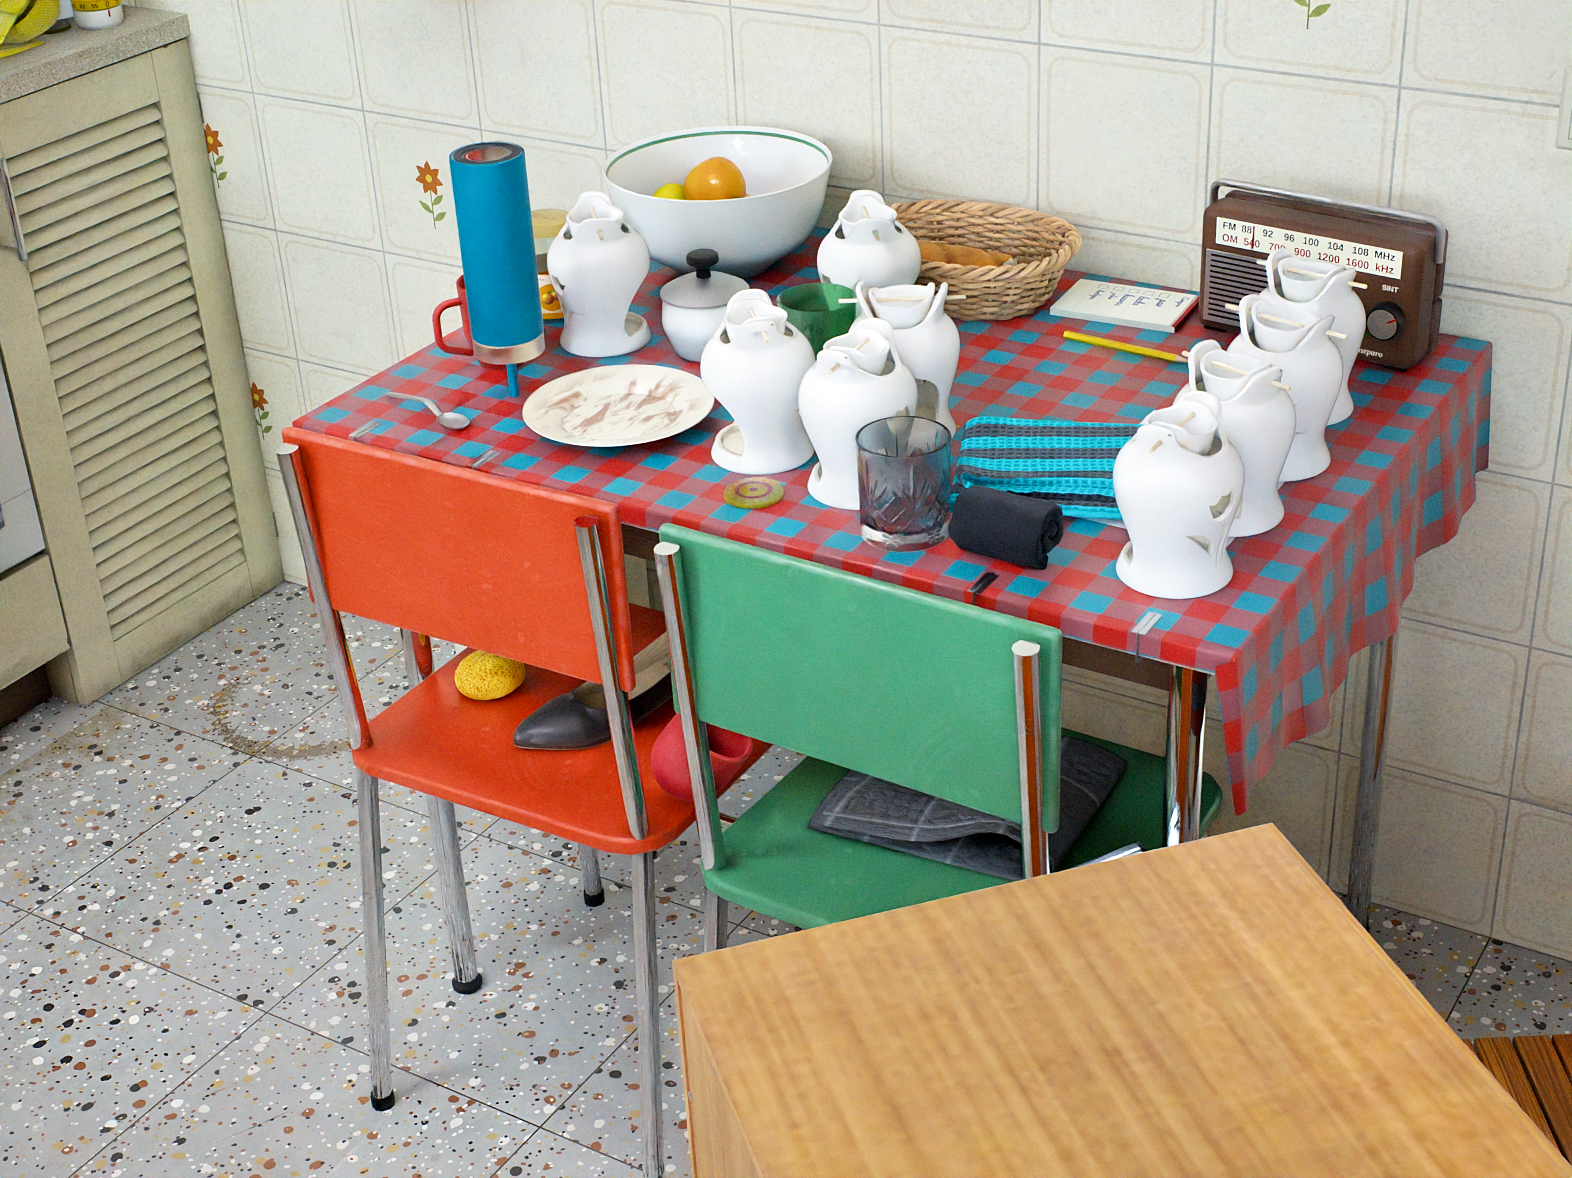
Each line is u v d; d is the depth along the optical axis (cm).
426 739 228.5
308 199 312.7
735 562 186.3
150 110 308.7
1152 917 149.6
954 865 205.7
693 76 268.9
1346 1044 137.9
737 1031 141.4
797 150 260.0
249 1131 244.4
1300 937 147.1
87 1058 256.0
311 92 303.2
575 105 280.3
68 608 315.4
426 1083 249.9
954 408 221.3
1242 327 202.3
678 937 270.7
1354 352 211.8
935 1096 135.4
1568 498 234.4
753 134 262.7
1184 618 184.0
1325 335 199.7
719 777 212.4
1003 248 256.9
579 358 236.2
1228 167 237.8
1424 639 250.9
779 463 210.1
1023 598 188.0
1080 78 242.2
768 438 209.1
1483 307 229.9
